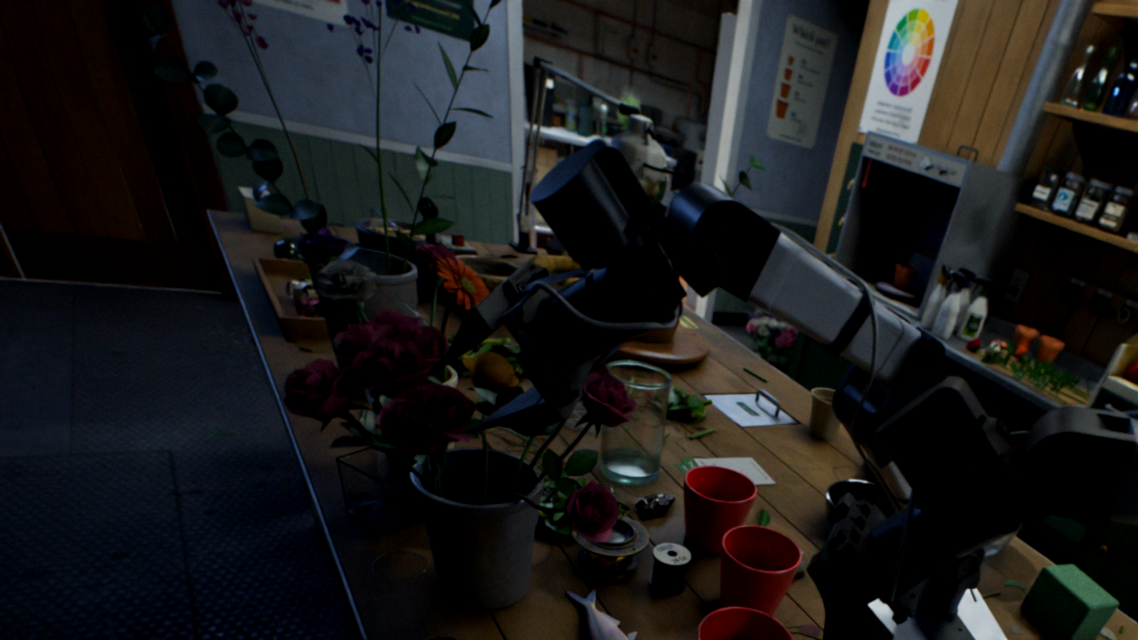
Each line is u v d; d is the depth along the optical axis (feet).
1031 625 3.365
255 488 7.372
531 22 21.701
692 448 4.002
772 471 4.019
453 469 2.428
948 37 9.154
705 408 4.538
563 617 2.571
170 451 7.491
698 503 2.962
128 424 7.722
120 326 9.441
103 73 9.012
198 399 8.478
